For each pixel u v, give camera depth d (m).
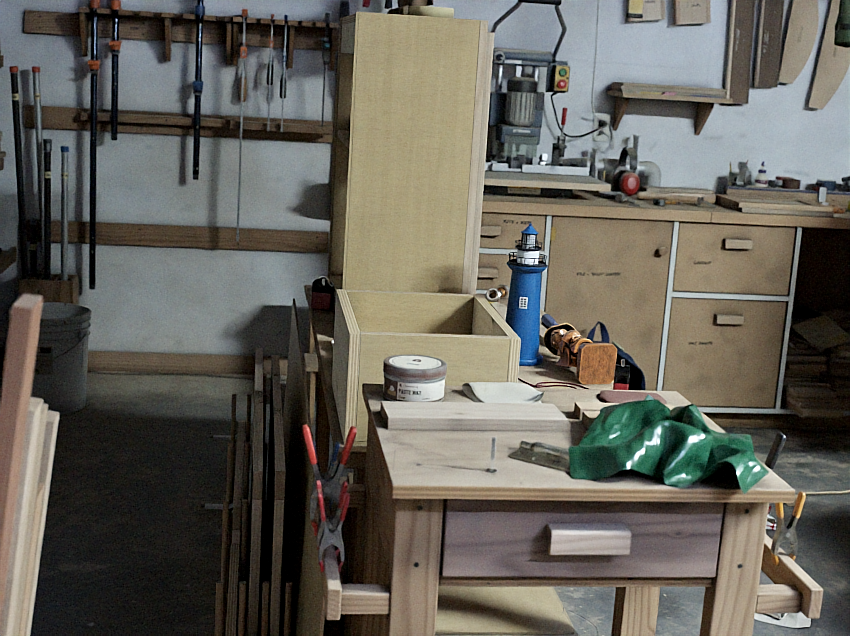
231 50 5.064
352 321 2.225
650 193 4.985
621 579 1.709
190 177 5.150
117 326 5.241
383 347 2.142
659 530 1.683
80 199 5.110
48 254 4.998
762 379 4.940
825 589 3.478
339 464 1.833
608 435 1.770
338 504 1.740
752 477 1.621
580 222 4.703
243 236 5.211
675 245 4.769
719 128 5.400
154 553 3.437
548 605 2.559
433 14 2.876
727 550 1.707
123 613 3.065
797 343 5.054
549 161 5.333
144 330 5.259
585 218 4.702
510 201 4.656
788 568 1.790
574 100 5.291
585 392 2.076
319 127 5.036
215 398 4.978
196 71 4.967
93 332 5.233
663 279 4.794
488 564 1.661
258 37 5.049
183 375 5.290
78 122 5.027
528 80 4.904
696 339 4.868
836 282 5.510
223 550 2.672
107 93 5.036
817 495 4.267
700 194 5.013
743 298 4.851
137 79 5.040
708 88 5.160
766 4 5.267
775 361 4.931
